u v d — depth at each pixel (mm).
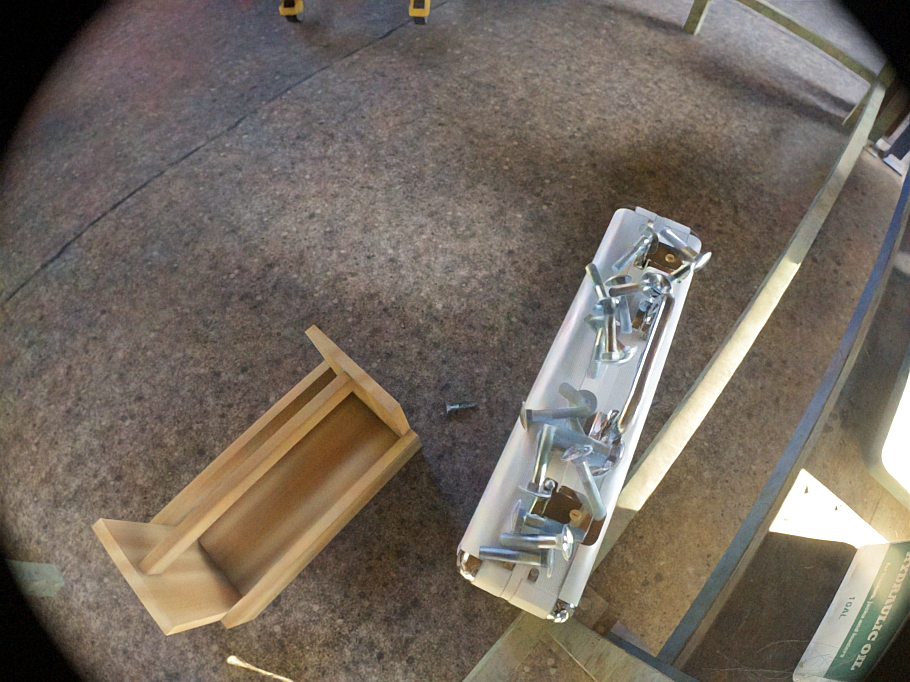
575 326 395
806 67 1199
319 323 802
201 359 768
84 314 797
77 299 810
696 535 674
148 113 1028
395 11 1210
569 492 330
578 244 887
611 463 336
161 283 828
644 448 727
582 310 402
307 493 671
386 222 895
